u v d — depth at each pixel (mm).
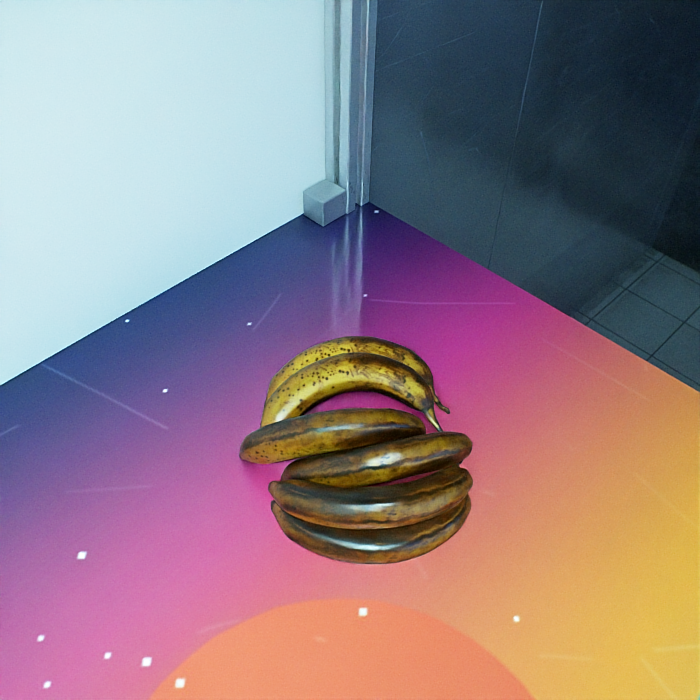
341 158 805
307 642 491
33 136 548
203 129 671
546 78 1178
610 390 662
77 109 563
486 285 766
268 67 690
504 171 1252
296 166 799
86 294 673
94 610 503
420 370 648
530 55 1102
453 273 779
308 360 640
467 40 965
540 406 647
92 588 515
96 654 481
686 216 2112
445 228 1212
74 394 647
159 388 654
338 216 845
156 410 636
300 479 543
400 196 1059
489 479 590
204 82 643
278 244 810
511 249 1461
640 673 478
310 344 698
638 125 1597
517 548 546
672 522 563
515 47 1059
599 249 1880
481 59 1014
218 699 462
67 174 589
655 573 531
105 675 471
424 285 764
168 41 592
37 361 671
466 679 475
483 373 675
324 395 606
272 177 779
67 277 645
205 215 735
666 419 639
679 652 488
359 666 480
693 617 507
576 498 578
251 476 588
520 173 1301
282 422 548
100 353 684
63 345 685
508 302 747
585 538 552
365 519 495
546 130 1282
